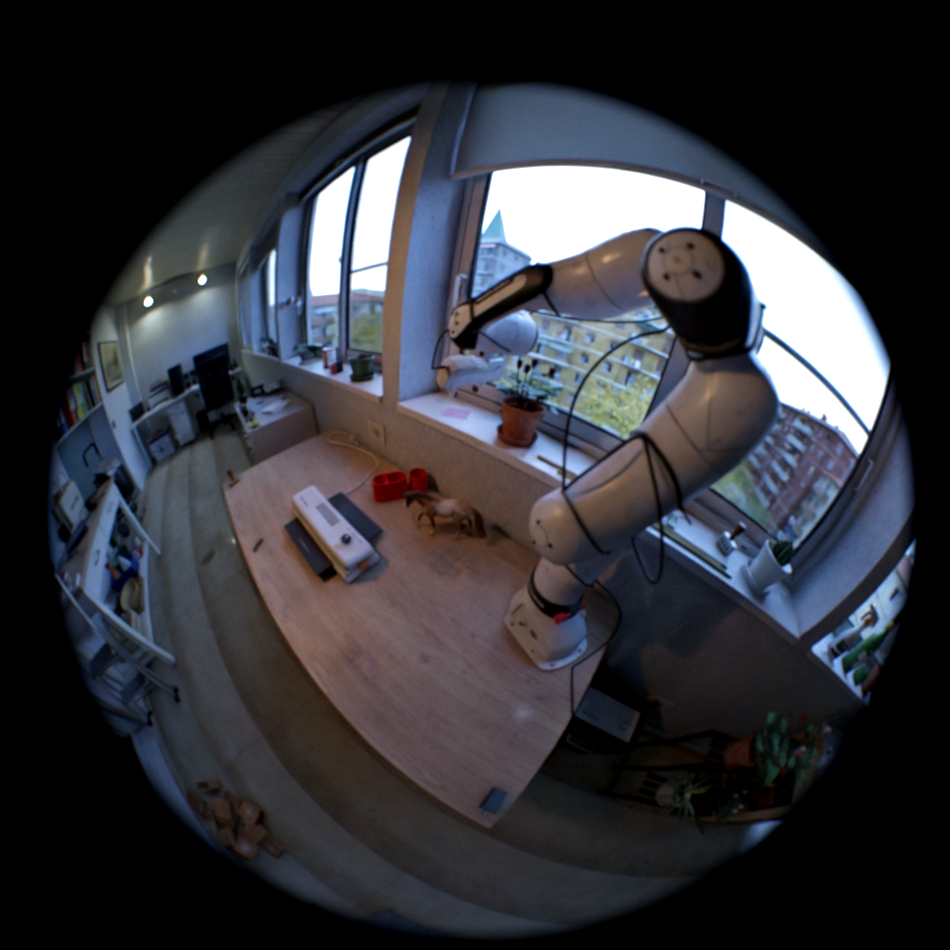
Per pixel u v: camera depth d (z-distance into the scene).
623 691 0.695
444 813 0.553
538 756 0.344
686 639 0.531
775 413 0.118
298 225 0.703
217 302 1.637
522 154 0.202
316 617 0.490
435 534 0.735
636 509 0.261
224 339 2.135
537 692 0.449
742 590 0.376
